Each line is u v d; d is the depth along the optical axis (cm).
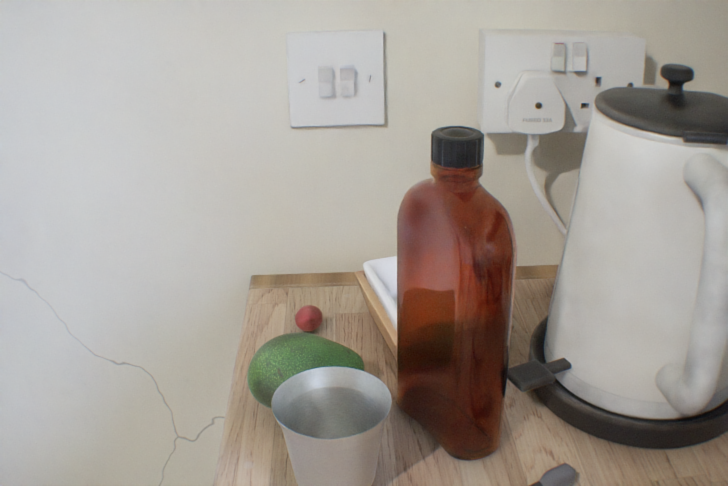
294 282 74.6
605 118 48.6
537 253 76.6
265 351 54.1
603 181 49.2
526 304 69.9
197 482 88.1
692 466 49.2
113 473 87.3
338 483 45.6
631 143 46.8
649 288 48.4
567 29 67.1
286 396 48.1
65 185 71.8
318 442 43.4
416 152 71.7
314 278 75.3
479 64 67.8
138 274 76.1
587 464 50.2
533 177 67.7
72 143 70.0
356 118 69.4
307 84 67.9
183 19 65.6
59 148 70.1
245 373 61.0
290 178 72.4
